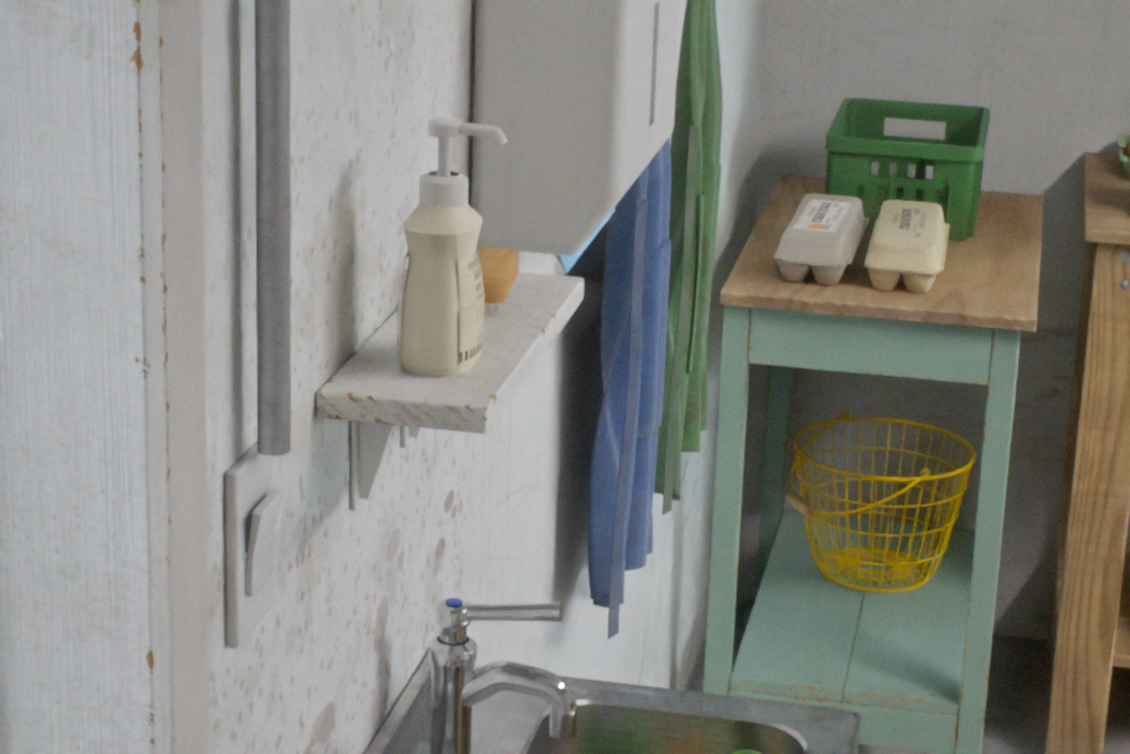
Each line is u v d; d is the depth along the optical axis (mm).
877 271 3422
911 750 3924
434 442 1995
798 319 3417
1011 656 4289
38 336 1285
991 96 4098
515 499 2353
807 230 3473
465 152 2010
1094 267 3615
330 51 1600
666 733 2055
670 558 3530
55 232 1266
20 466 1310
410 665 1984
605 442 2546
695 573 3846
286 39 1405
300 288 1582
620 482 2523
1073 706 3820
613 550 2540
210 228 1396
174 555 1350
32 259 1273
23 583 1331
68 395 1292
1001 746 3949
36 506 1315
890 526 4214
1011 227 3816
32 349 1288
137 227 1255
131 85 1233
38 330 1284
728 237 3869
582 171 1995
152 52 1245
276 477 1568
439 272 1655
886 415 4299
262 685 1580
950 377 3397
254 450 1497
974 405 4262
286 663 1629
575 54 1968
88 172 1252
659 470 2969
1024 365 4222
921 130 4139
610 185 1995
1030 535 4311
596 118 1980
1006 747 3946
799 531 4177
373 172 1733
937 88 4113
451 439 2056
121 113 1239
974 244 3707
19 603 1335
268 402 1467
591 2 1952
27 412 1300
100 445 1297
